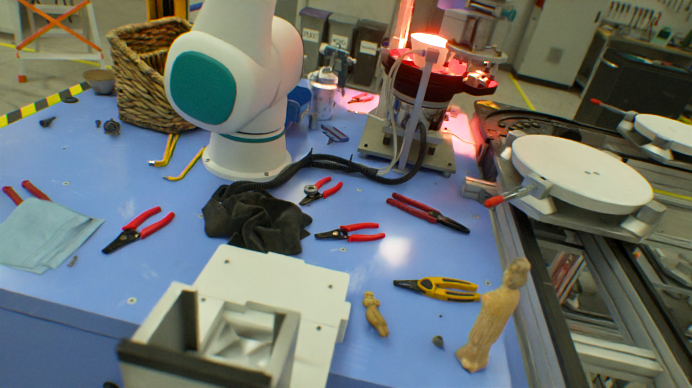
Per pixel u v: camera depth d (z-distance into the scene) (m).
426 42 1.302
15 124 1.119
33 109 1.205
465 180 1.220
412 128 1.203
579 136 1.696
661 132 1.510
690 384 0.669
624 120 1.706
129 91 1.159
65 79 3.396
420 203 1.117
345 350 0.704
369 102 1.756
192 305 0.500
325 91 1.446
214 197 0.995
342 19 4.071
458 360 0.727
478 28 1.019
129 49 1.105
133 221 0.861
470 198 1.220
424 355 0.724
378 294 0.828
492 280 0.926
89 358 0.770
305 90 1.402
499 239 1.079
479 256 0.992
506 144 1.141
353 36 4.248
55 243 0.774
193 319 0.513
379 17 4.382
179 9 1.620
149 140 1.173
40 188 0.914
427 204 1.149
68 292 0.700
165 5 1.638
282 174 1.110
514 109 1.729
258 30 0.804
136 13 5.576
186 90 0.830
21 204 0.823
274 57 0.912
